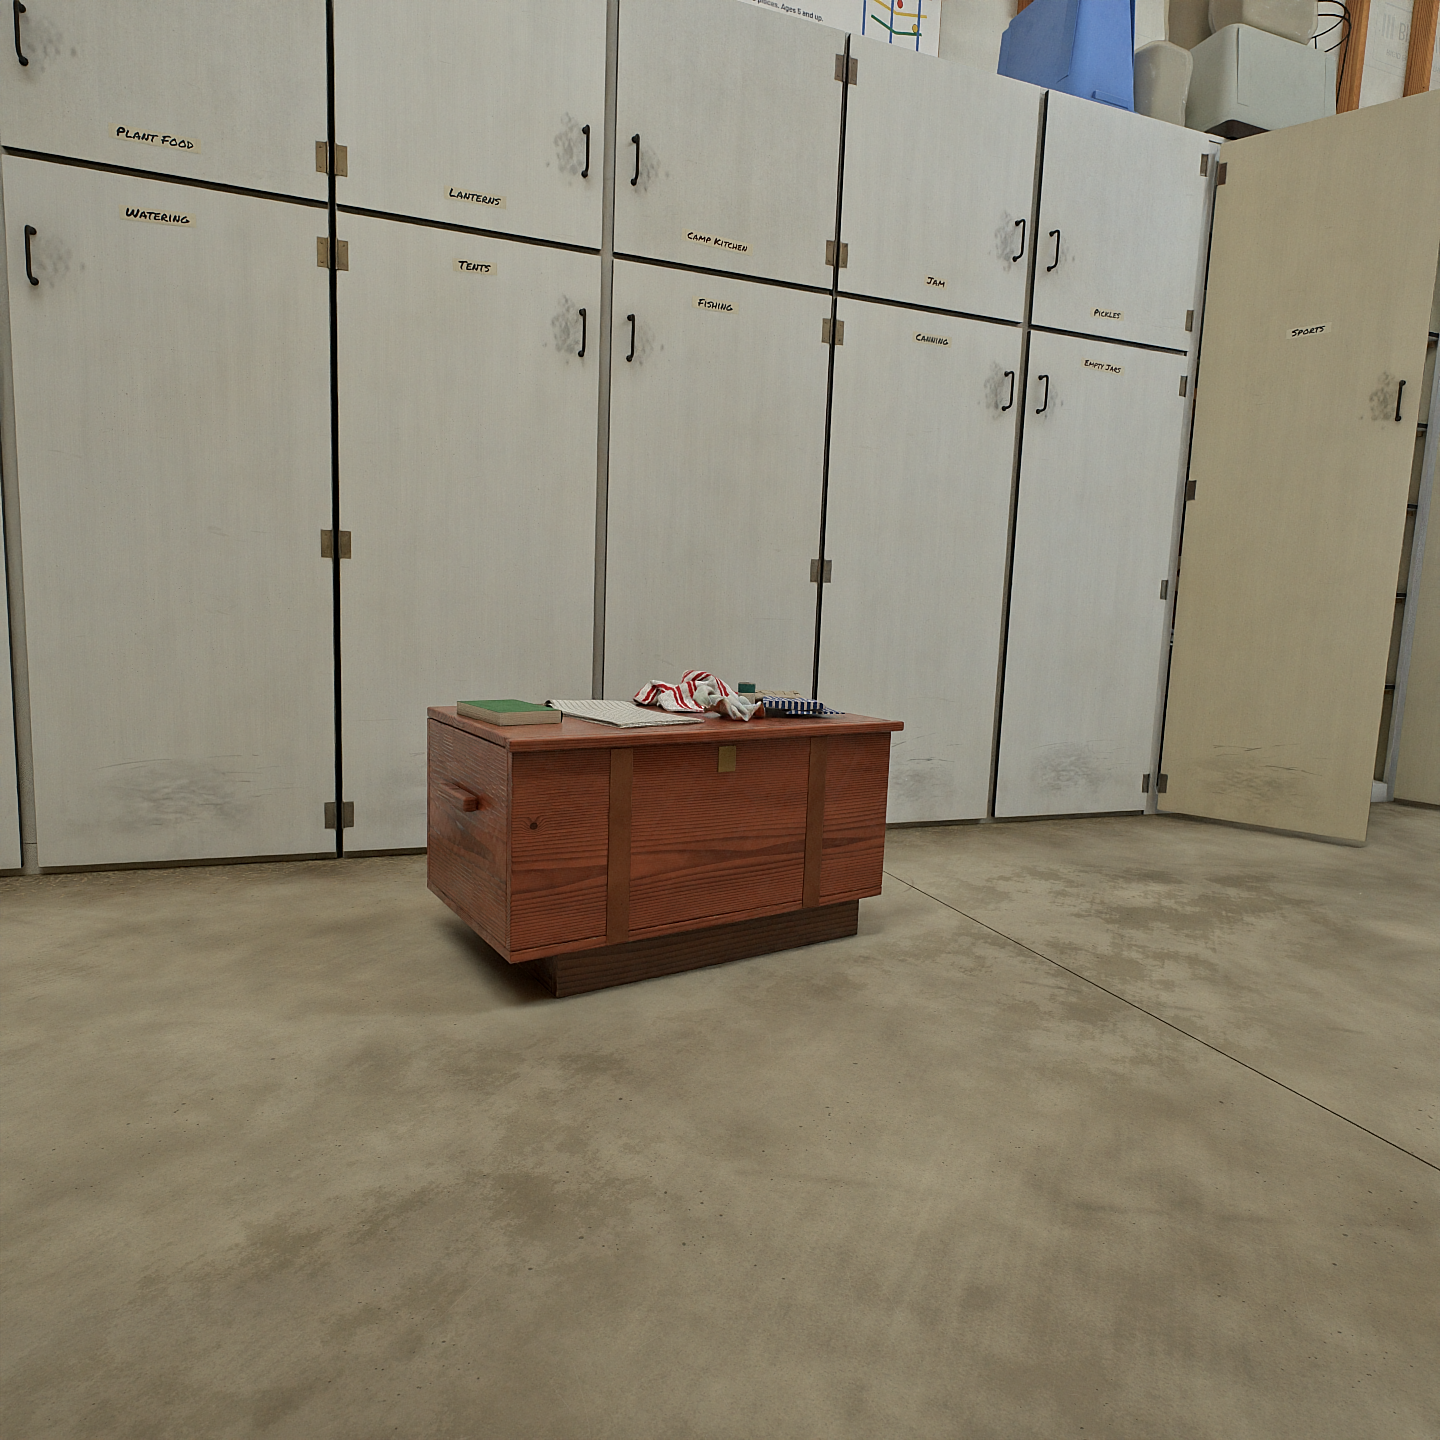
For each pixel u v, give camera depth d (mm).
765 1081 1263
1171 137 2791
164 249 1951
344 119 2035
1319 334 2730
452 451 2198
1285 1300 889
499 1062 1287
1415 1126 1212
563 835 1437
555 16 2157
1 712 1954
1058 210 2687
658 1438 716
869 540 2609
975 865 2402
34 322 1890
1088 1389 777
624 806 1488
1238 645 2919
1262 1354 822
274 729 2140
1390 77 4066
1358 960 1815
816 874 1730
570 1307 845
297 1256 897
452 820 1622
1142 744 3050
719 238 2355
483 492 2234
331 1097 1182
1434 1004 1614
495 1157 1068
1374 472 2670
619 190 2256
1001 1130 1165
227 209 1981
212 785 2110
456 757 1592
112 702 2022
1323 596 2768
